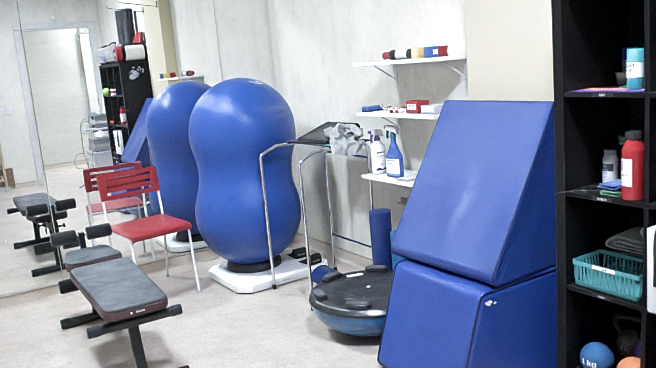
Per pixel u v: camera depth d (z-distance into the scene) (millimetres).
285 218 3914
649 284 1934
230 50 4484
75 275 3026
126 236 3662
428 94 3287
